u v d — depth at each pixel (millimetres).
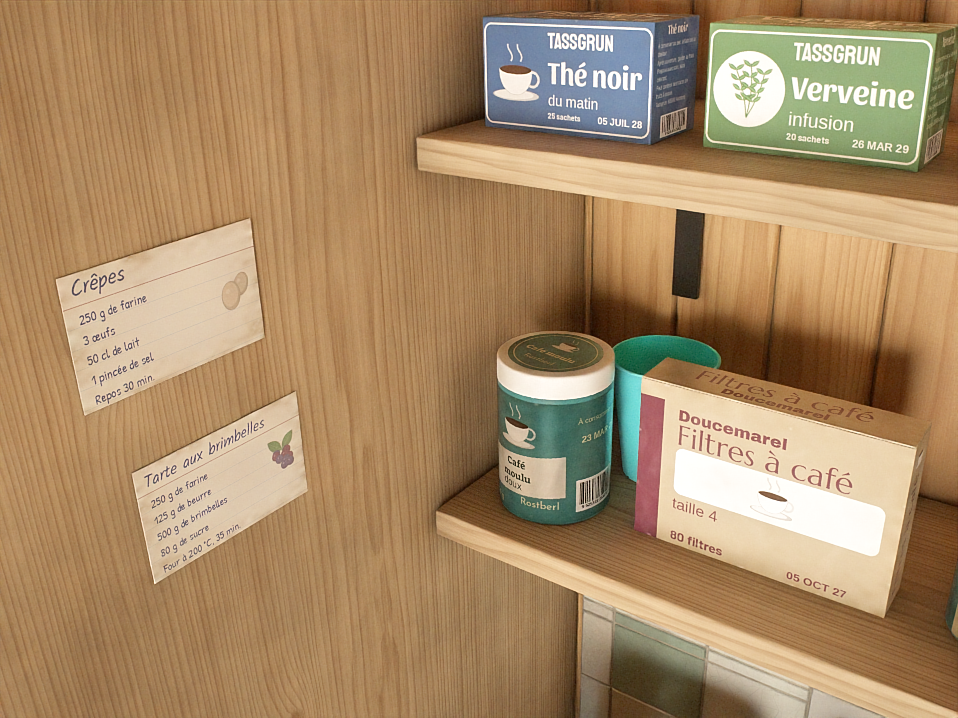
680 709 1012
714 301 824
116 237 485
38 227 449
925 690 568
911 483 593
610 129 615
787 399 643
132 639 551
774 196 512
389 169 642
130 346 506
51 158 447
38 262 453
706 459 675
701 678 979
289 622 662
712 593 662
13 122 428
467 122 699
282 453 618
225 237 541
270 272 576
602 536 730
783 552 662
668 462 695
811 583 657
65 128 449
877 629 621
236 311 560
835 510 626
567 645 1051
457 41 669
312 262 603
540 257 823
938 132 545
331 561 685
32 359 462
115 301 492
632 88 596
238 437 584
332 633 704
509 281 792
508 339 811
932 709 559
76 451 494
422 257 692
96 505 511
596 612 1038
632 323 883
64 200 457
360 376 666
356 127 608
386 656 769
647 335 877
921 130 513
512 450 736
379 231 648
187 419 549
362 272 643
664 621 663
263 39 532
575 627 1057
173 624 575
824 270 755
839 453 611
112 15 455
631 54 588
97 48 453
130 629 548
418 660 809
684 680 994
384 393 692
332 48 576
